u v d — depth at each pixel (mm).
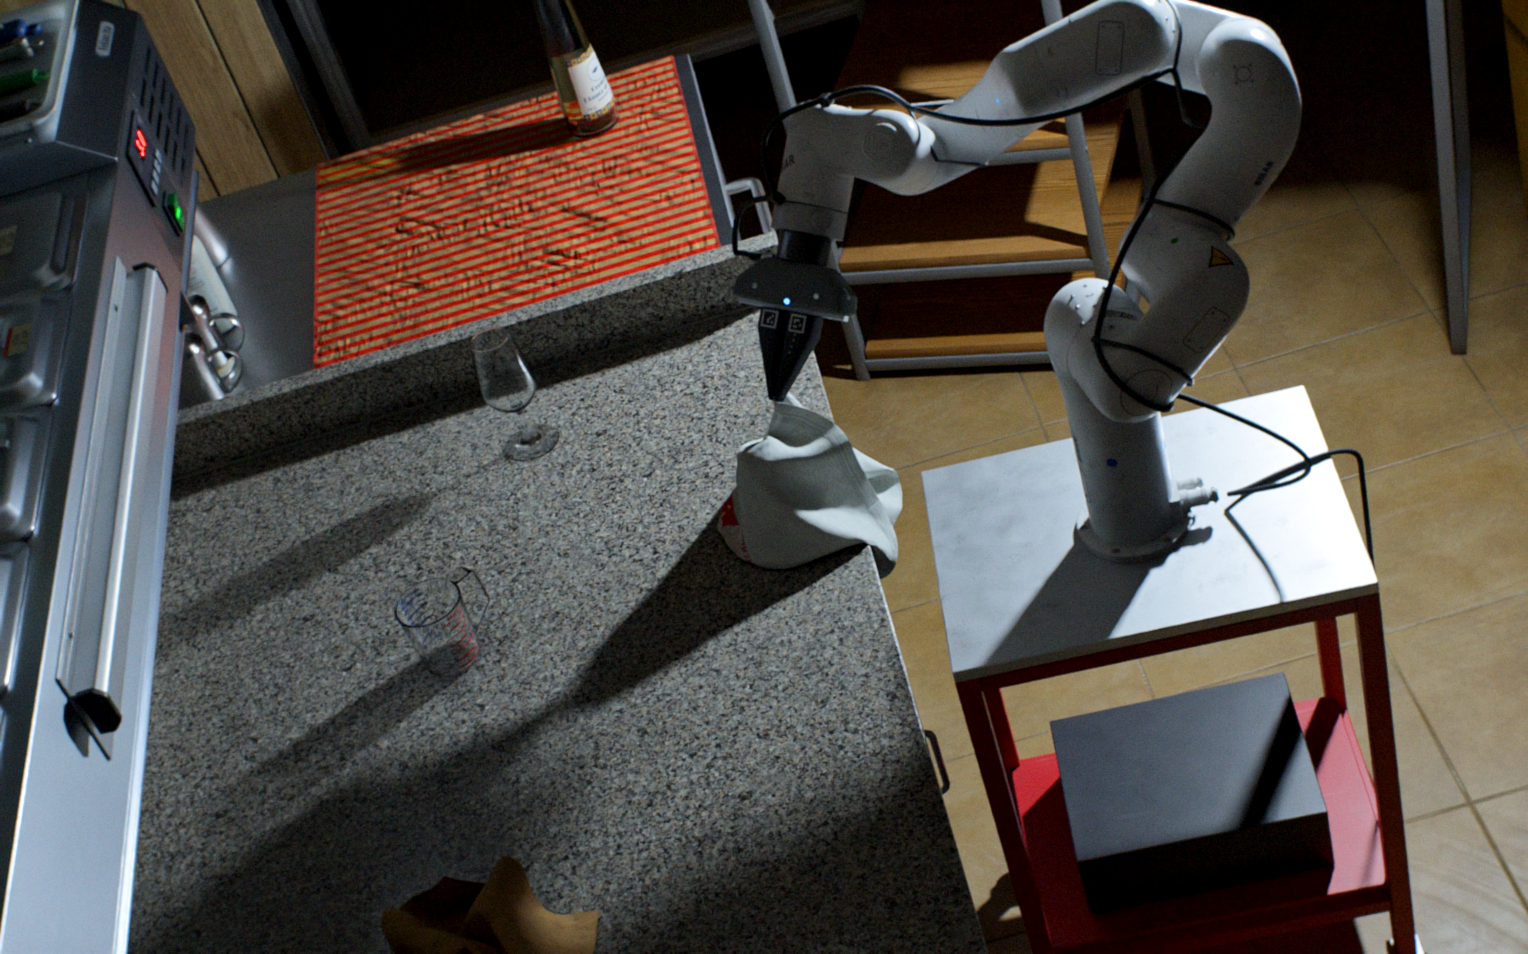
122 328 1995
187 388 2761
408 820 2195
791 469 2309
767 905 2003
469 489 2569
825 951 1949
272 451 2722
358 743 2296
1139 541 2414
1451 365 3613
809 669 2214
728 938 1986
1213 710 2765
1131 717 2790
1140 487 2367
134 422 1884
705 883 2041
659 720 2212
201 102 4230
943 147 2321
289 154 4325
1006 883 3054
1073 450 2576
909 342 3908
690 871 2056
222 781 2304
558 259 2885
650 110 3113
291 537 2585
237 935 2137
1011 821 2514
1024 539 2485
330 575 2514
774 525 2316
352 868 2165
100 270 2005
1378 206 3972
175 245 2267
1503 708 3067
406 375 2688
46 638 1623
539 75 4606
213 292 2915
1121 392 2194
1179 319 2164
